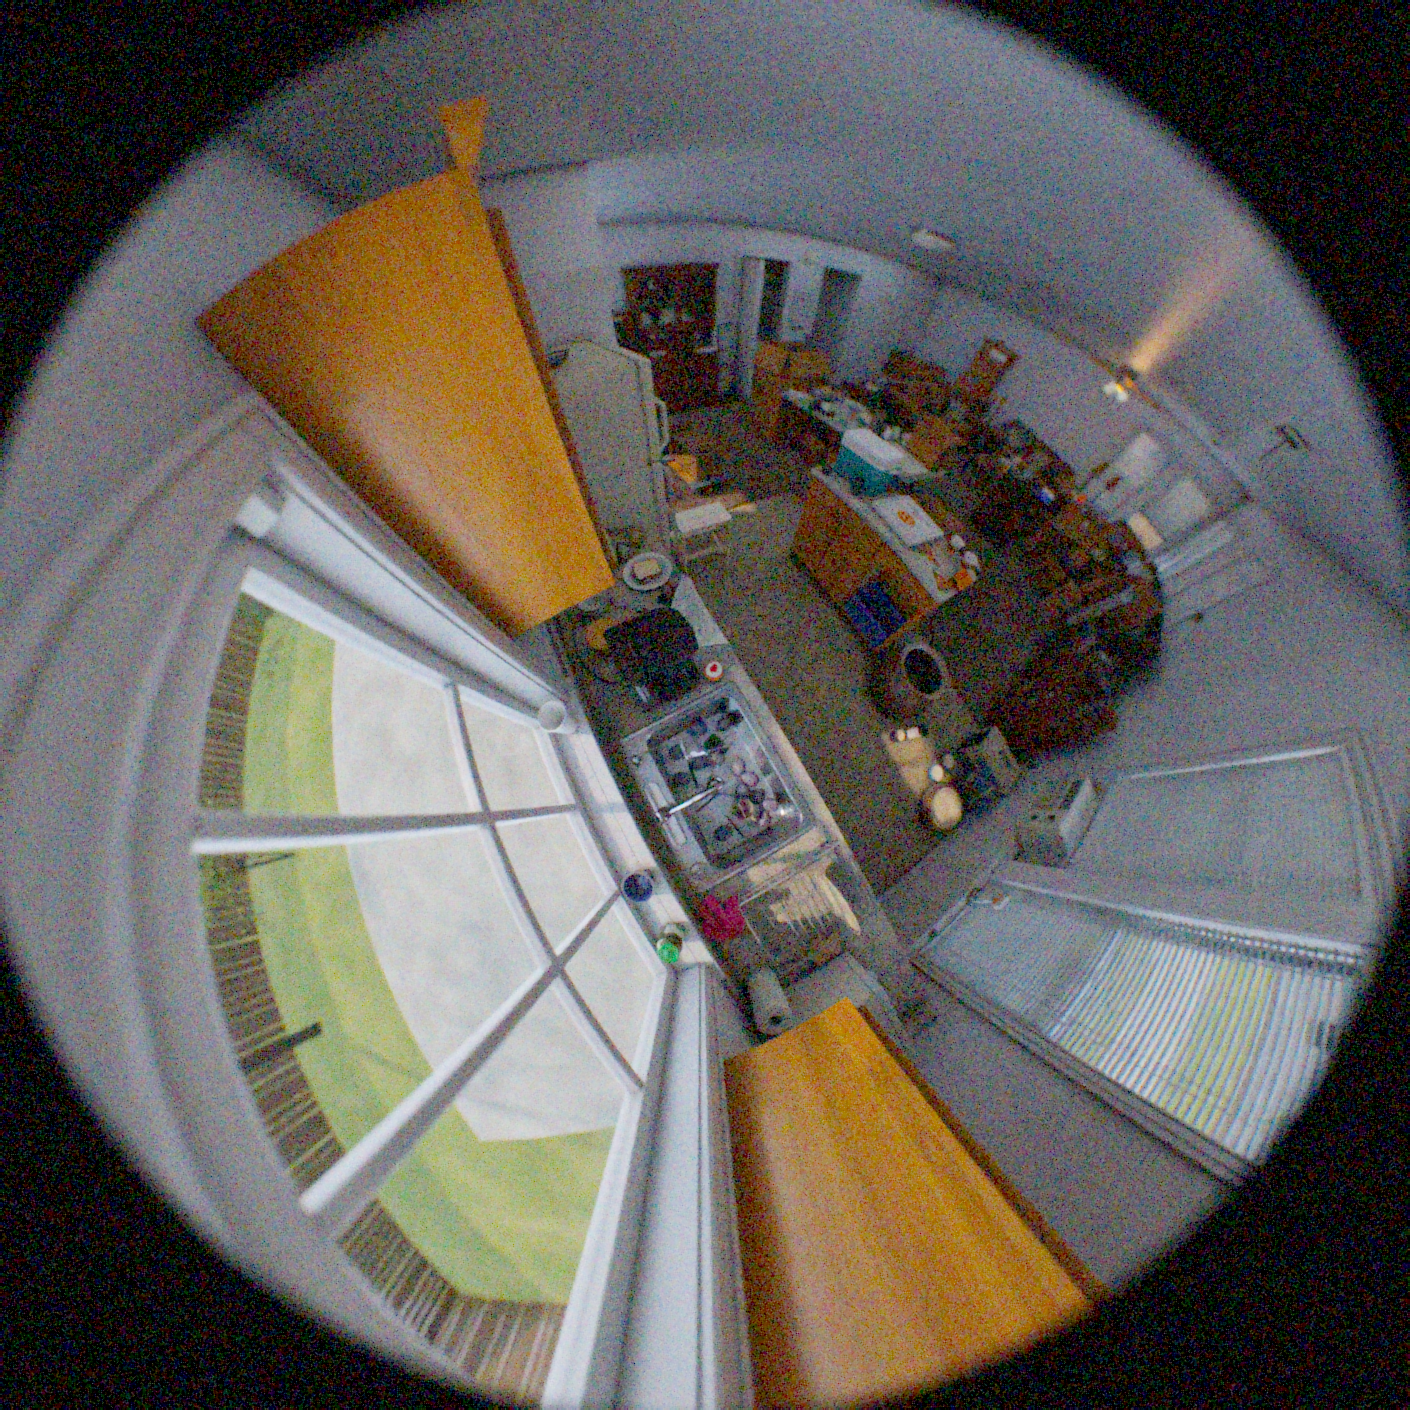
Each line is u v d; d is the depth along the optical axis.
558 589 0.639
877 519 1.466
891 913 1.403
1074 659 1.390
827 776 1.909
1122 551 1.588
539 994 0.272
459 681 0.503
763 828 1.158
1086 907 0.547
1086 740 1.158
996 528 2.513
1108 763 0.938
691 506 2.701
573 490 0.447
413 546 0.353
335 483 0.183
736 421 3.327
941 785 1.753
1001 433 2.868
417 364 0.167
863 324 2.911
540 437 0.335
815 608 2.310
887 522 1.455
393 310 0.108
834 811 1.835
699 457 2.373
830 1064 0.287
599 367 0.718
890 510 1.440
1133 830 0.574
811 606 2.316
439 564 0.411
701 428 3.255
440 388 0.204
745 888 0.930
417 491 0.292
